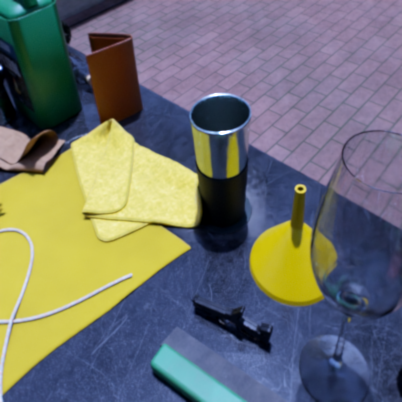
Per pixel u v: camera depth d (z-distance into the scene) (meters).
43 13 0.662
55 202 0.614
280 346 0.434
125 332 0.460
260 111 2.267
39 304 0.493
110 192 0.607
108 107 0.725
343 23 2.937
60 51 0.707
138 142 0.701
